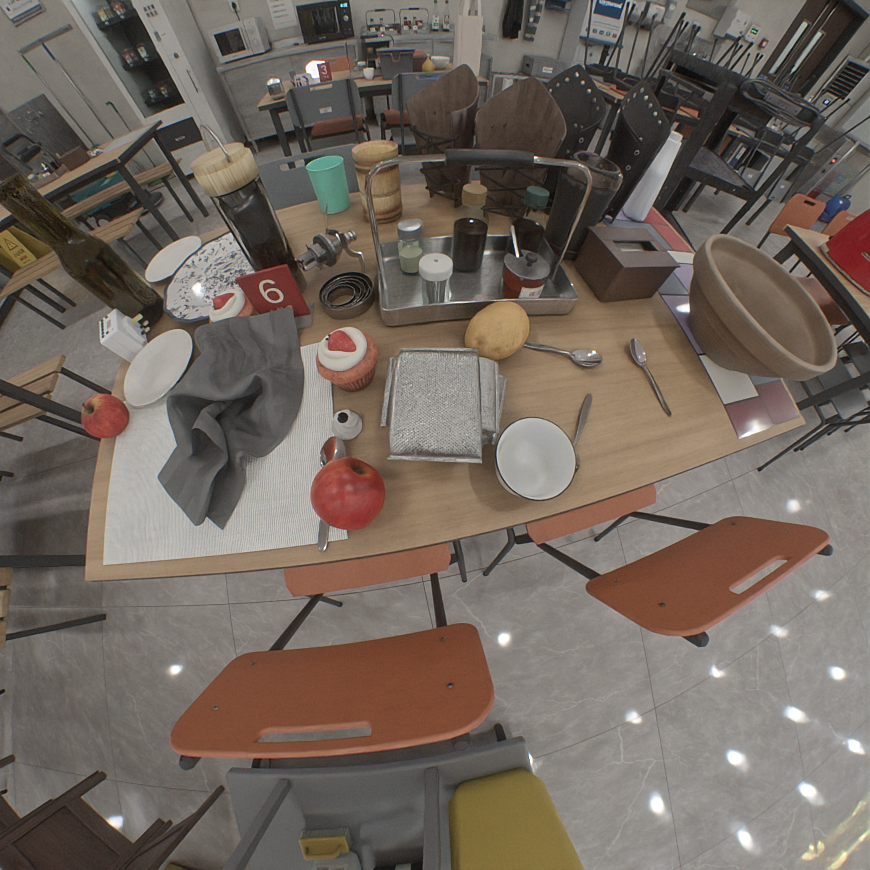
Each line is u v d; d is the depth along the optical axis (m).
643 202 0.466
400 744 0.176
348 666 0.295
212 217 1.762
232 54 1.403
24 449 1.082
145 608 0.861
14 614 0.774
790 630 0.810
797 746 0.626
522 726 0.769
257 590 0.922
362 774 0.597
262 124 1.970
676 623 0.222
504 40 1.845
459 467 0.323
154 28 0.983
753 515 1.004
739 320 0.269
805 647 0.775
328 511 0.243
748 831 0.527
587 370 0.368
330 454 0.318
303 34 1.416
